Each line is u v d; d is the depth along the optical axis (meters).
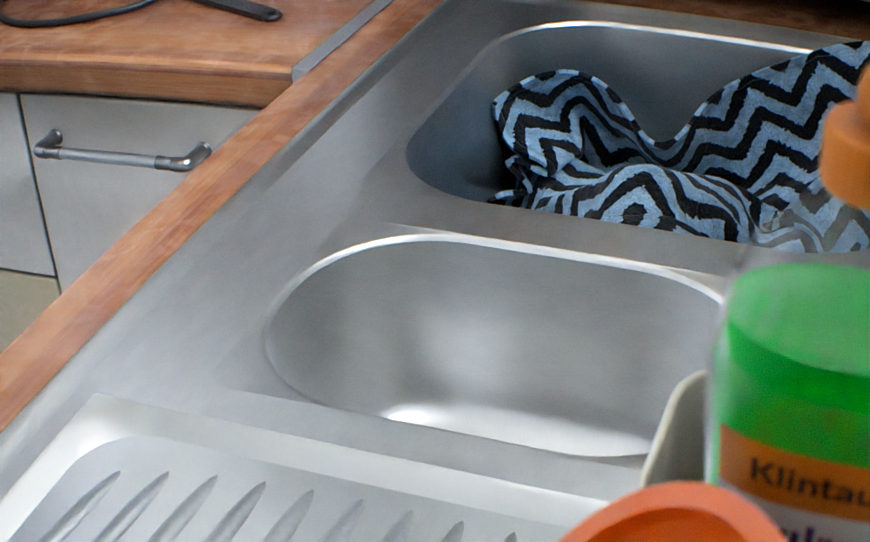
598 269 0.725
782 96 1.007
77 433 0.613
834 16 1.059
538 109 1.045
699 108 1.006
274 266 0.727
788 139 1.029
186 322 0.684
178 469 0.597
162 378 0.644
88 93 1.058
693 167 1.042
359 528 0.561
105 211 1.162
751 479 0.334
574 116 1.070
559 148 1.036
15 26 1.126
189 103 1.055
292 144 0.849
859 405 0.304
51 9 1.157
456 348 0.787
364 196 0.791
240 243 0.750
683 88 1.041
